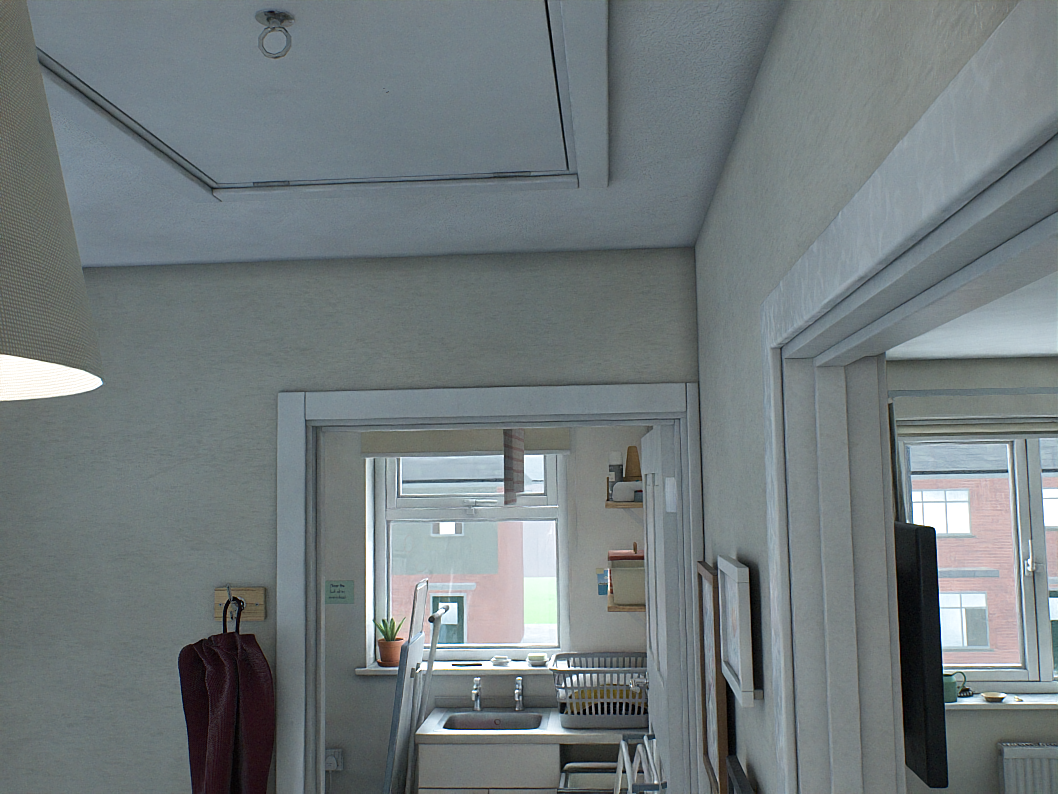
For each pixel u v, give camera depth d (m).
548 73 1.240
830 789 1.071
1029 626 4.410
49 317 0.380
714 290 1.804
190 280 2.255
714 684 1.744
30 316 0.369
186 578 2.198
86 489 2.231
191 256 2.186
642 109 1.365
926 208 0.567
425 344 2.203
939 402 4.359
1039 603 4.412
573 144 1.503
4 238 0.365
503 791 3.915
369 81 1.255
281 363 2.223
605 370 2.169
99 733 2.183
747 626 1.325
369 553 4.548
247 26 1.099
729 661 1.513
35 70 0.426
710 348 1.897
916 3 0.621
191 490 2.214
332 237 2.040
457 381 2.191
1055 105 0.404
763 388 1.174
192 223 1.913
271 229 1.968
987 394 4.188
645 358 2.165
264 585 2.184
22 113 0.397
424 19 1.090
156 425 2.232
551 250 2.188
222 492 2.208
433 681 4.417
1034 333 3.613
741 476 1.495
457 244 2.118
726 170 1.589
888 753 1.070
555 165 1.603
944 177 0.536
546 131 1.446
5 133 0.381
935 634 1.292
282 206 1.808
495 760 3.927
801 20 0.974
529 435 4.447
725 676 1.505
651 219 1.942
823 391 1.095
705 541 2.087
